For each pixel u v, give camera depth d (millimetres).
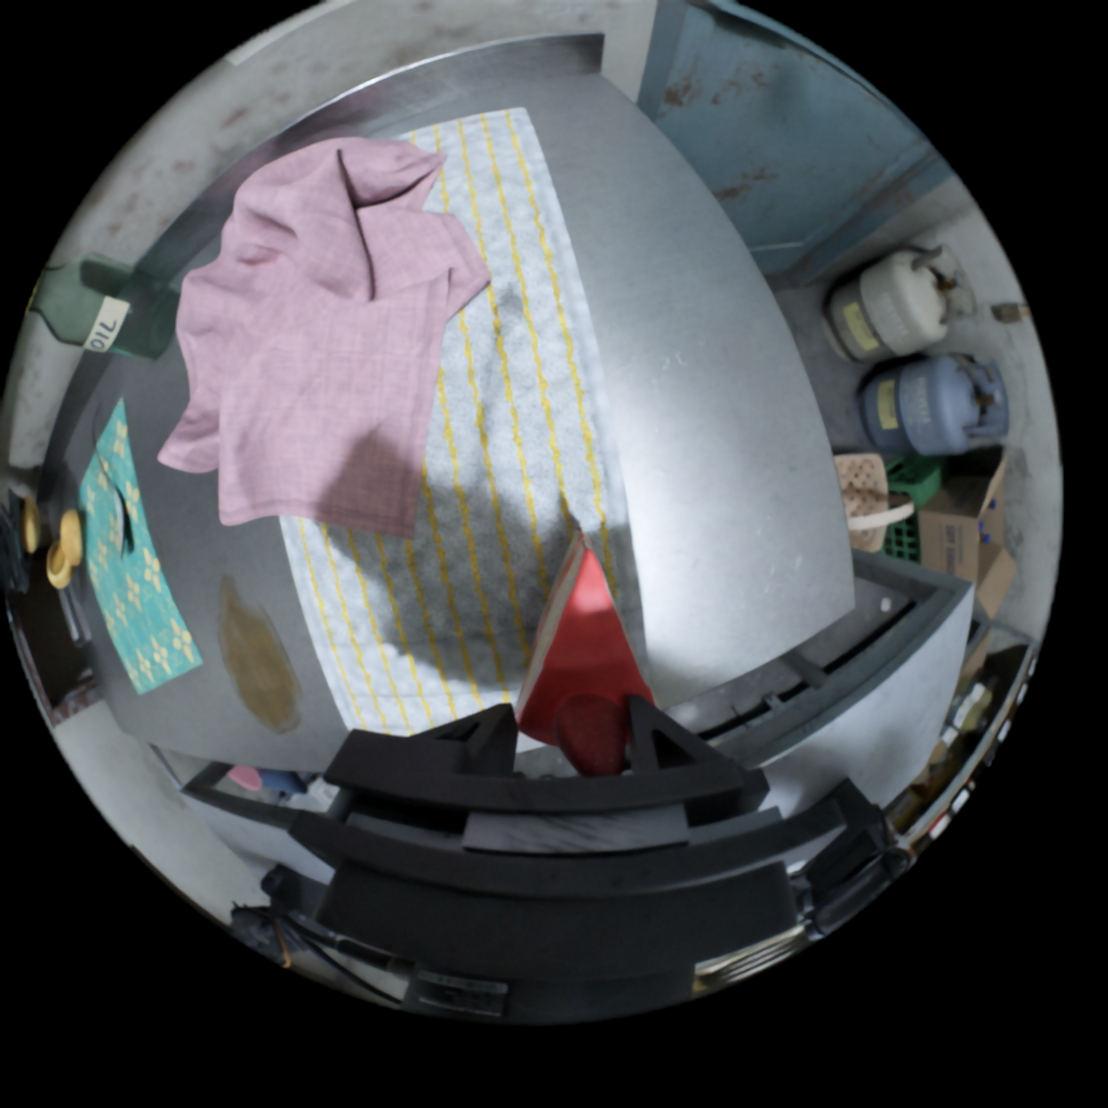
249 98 73
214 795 248
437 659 179
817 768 170
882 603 934
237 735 202
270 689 193
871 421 813
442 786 54
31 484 152
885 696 163
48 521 229
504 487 171
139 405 189
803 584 169
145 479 192
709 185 430
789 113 213
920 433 619
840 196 427
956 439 495
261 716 196
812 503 166
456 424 170
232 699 198
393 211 145
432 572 176
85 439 200
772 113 225
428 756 62
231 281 168
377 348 156
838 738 168
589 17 85
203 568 191
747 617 172
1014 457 328
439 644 178
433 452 172
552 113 157
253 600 189
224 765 346
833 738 168
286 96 94
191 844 301
